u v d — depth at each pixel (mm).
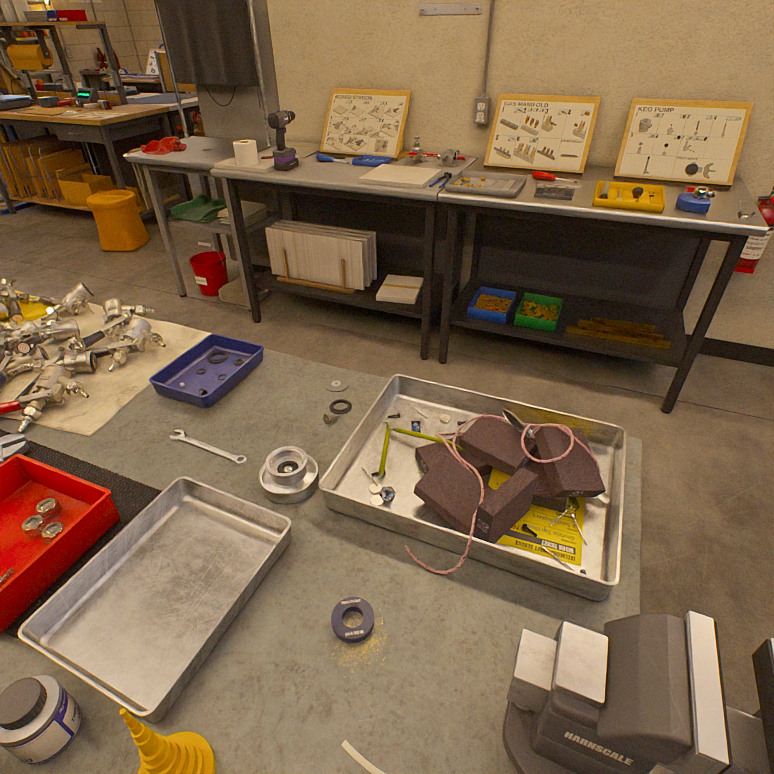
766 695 389
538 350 2752
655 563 1682
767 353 2565
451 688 536
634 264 2538
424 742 497
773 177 2161
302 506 738
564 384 2498
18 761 489
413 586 632
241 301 3220
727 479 1977
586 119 2236
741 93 2051
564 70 2244
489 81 2384
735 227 1736
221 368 1026
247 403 938
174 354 1072
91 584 630
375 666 555
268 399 946
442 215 2795
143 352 1083
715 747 348
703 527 1796
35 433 879
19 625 595
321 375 1007
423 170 2317
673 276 2496
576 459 714
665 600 1577
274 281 2938
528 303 2624
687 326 2652
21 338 1064
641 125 2162
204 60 2776
